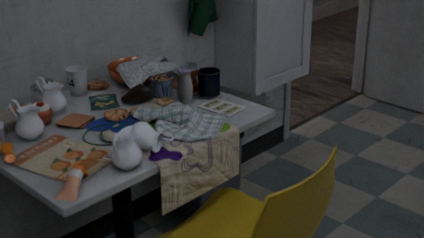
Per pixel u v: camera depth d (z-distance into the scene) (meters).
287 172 3.068
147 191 2.704
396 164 3.129
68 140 1.782
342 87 4.169
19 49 2.035
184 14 2.561
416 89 3.696
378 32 3.775
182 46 2.607
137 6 2.359
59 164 1.644
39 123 1.784
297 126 3.580
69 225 2.421
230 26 2.642
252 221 1.871
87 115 1.936
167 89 2.066
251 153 3.217
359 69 4.017
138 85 2.020
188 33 2.581
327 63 4.651
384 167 3.101
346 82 4.259
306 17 2.786
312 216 1.574
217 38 2.725
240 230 1.838
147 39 2.447
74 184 1.496
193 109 1.955
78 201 1.474
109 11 2.267
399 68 3.741
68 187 1.492
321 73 4.441
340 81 4.279
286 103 3.310
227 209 1.929
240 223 1.866
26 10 2.013
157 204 2.774
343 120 3.654
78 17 2.173
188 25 2.550
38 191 1.522
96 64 2.292
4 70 2.016
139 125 1.684
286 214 1.439
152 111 1.938
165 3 2.463
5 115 1.902
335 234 2.563
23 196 2.217
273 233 1.436
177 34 2.564
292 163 3.157
